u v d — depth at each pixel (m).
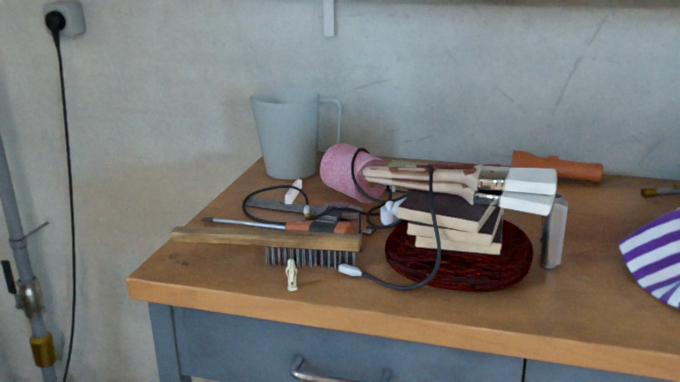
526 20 1.164
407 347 0.841
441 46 1.221
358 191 1.090
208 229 0.932
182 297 0.886
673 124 1.165
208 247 0.977
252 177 1.228
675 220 0.886
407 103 1.281
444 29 1.208
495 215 0.862
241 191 1.168
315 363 0.891
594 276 0.884
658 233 0.884
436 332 0.799
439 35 1.214
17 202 1.650
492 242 0.821
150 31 1.369
